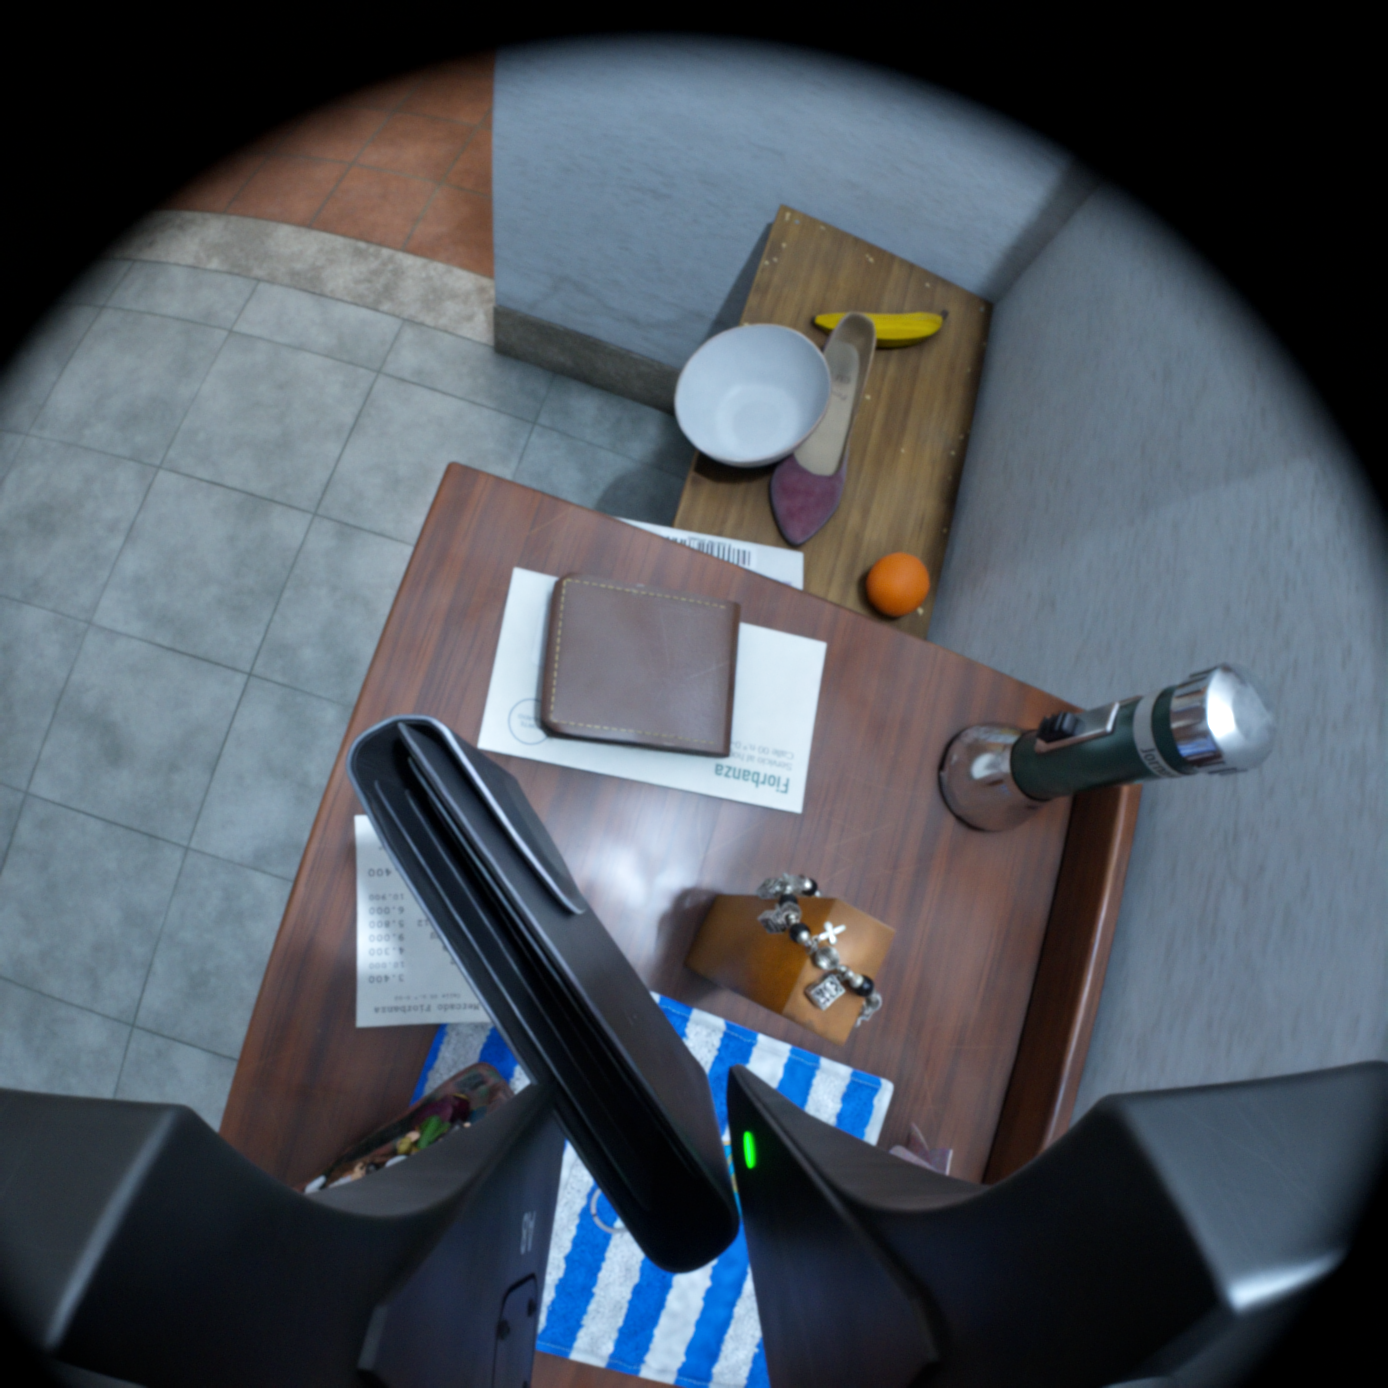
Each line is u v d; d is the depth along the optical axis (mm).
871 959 247
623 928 393
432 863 128
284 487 1141
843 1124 403
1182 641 421
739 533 742
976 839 435
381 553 1164
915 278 810
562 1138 130
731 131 723
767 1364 101
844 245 796
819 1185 72
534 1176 103
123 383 1099
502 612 392
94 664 1069
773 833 412
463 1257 67
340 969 365
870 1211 59
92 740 1062
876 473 777
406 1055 368
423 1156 81
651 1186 133
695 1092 159
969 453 824
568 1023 147
